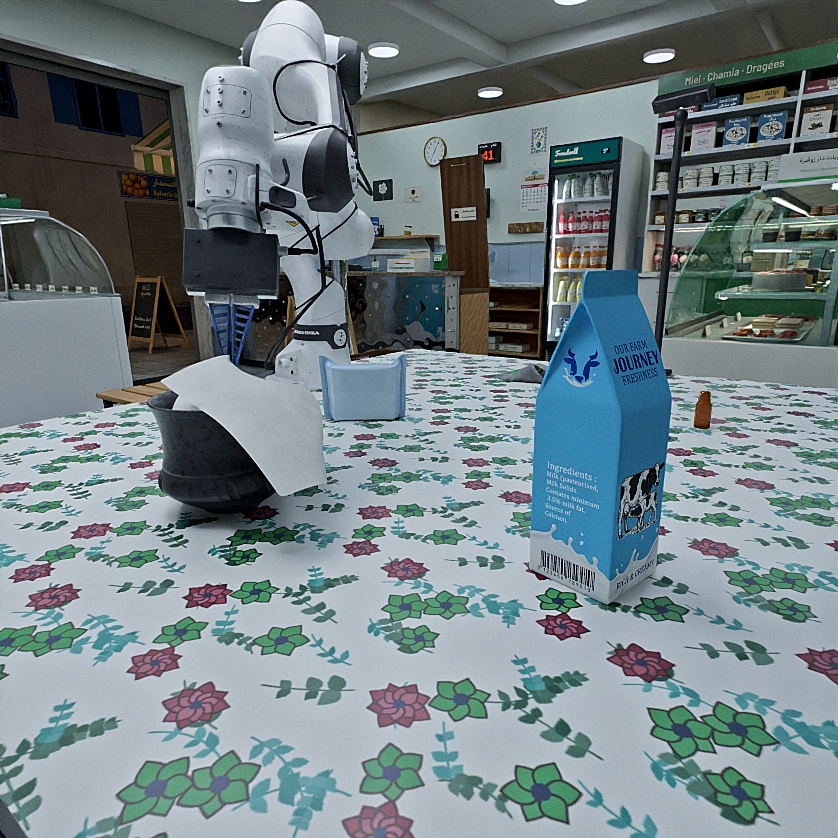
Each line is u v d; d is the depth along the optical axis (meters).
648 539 0.511
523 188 6.095
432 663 0.417
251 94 0.689
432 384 1.360
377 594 0.503
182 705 0.382
